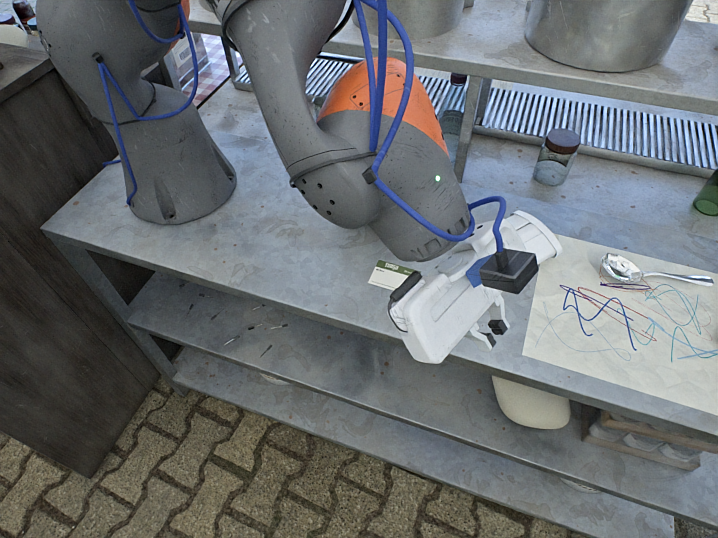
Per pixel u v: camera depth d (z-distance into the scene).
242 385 1.506
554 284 0.835
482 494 1.283
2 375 1.078
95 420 1.420
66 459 1.345
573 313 0.795
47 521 1.396
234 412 1.596
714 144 1.157
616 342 0.758
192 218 0.956
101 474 1.479
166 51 0.782
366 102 0.421
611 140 1.176
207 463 1.492
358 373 1.129
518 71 0.849
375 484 1.439
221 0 0.404
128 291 1.409
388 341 0.797
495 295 0.535
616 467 0.977
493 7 1.008
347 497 1.418
